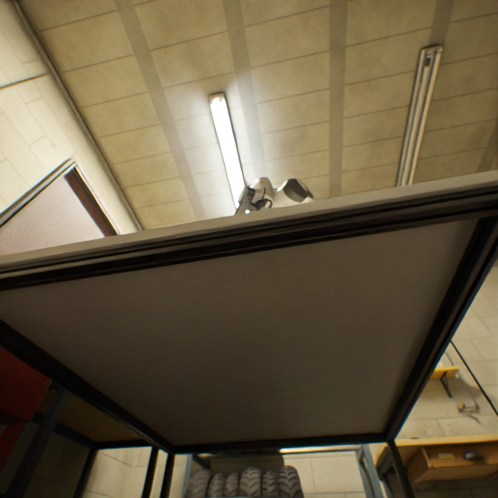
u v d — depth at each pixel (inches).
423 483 71.16
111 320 30.04
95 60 78.09
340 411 48.92
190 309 28.70
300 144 94.21
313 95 84.13
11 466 52.14
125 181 103.28
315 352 34.76
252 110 87.02
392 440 55.75
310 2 69.93
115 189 102.04
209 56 77.53
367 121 89.12
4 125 61.33
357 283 26.09
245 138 92.88
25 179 64.54
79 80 81.36
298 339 32.66
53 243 40.68
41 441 38.18
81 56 77.47
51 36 74.50
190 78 81.12
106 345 33.55
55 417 40.87
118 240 23.16
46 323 30.43
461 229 21.84
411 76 80.70
